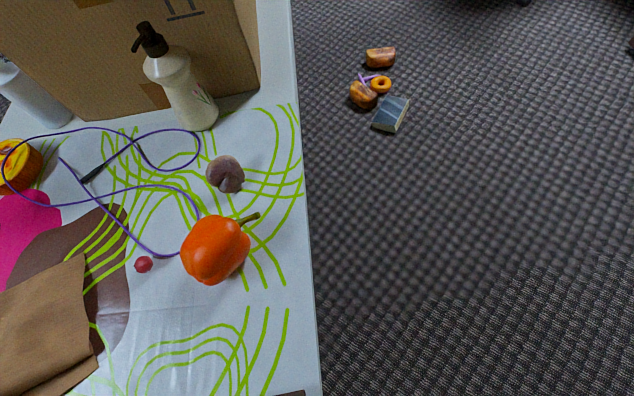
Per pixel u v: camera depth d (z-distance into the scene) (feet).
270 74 1.856
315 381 1.086
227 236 1.137
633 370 2.872
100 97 1.693
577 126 4.157
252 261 1.322
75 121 1.884
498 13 5.388
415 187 4.043
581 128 4.135
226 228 1.147
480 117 4.423
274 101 1.748
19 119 1.962
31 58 1.441
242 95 1.803
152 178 1.597
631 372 2.867
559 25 5.072
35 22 1.303
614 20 4.972
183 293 1.294
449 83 4.788
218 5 1.343
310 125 4.747
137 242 1.420
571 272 3.336
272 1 2.208
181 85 1.447
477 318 3.248
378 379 3.107
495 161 4.070
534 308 3.222
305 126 4.750
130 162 1.667
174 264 1.360
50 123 1.827
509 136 4.218
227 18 1.403
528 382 2.937
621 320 3.071
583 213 3.611
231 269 1.185
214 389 1.114
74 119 1.893
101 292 1.341
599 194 3.691
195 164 1.604
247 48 1.551
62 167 1.714
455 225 3.741
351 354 3.241
